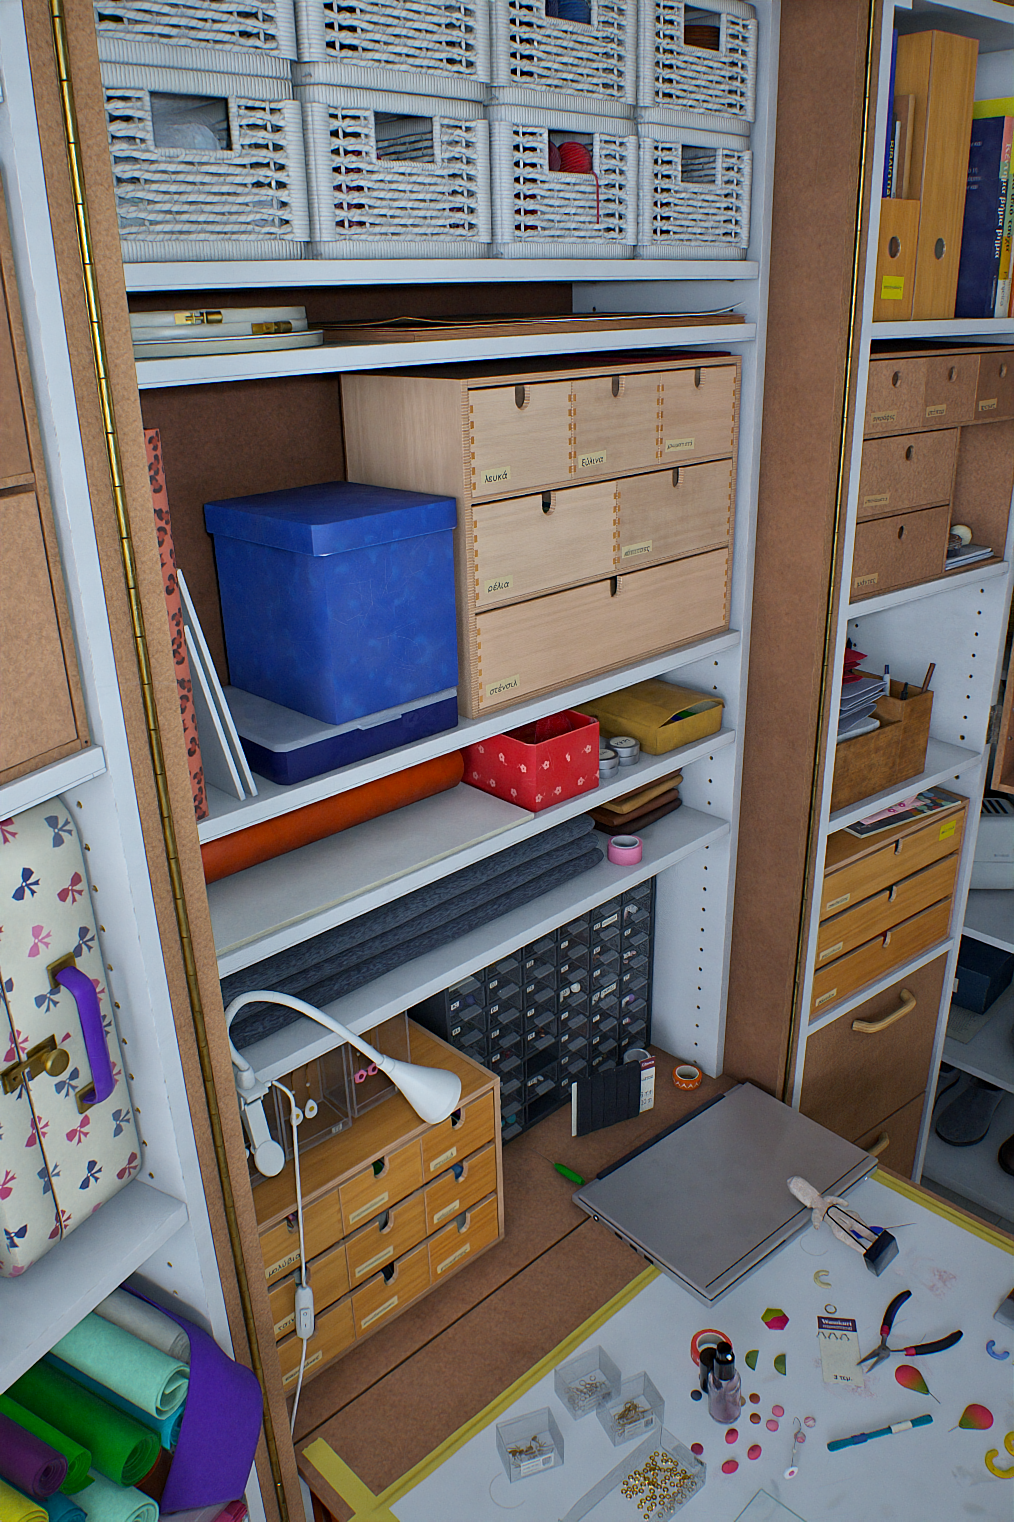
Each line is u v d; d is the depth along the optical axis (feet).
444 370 3.614
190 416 3.601
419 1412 3.723
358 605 3.170
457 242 3.075
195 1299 2.976
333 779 3.230
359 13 2.678
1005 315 4.574
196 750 2.918
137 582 2.336
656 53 3.395
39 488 2.118
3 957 2.339
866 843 5.102
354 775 3.281
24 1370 2.417
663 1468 3.495
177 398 3.554
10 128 1.899
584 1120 4.920
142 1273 3.071
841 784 4.824
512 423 3.403
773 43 3.698
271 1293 3.598
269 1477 3.363
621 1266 4.286
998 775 5.438
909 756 5.101
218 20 2.458
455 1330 4.031
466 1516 3.375
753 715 4.627
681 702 4.464
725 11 3.545
